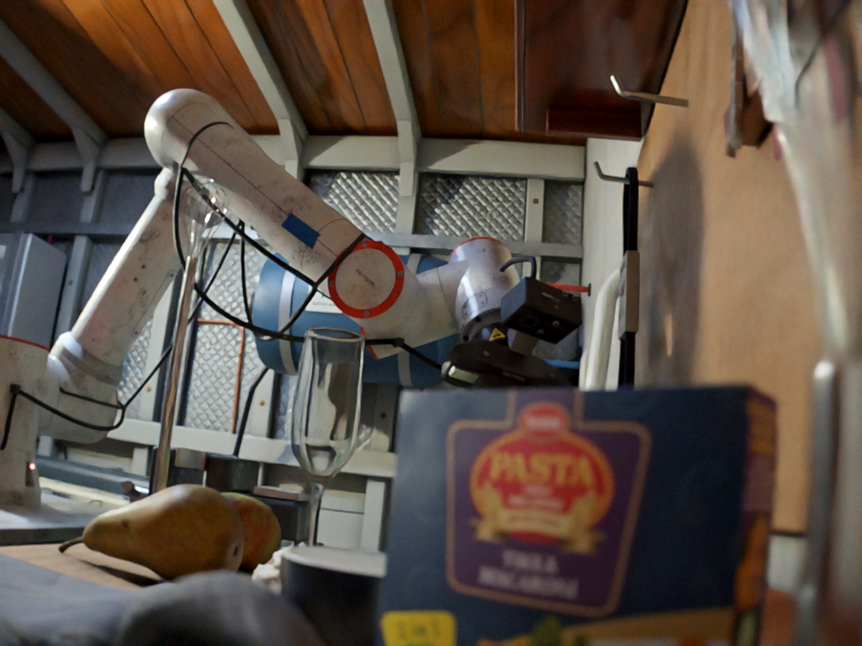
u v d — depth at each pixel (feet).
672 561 0.602
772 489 0.649
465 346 2.251
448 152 6.800
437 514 0.794
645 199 2.898
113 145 7.320
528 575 0.698
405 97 6.010
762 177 1.364
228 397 6.753
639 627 0.604
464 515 0.769
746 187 1.479
